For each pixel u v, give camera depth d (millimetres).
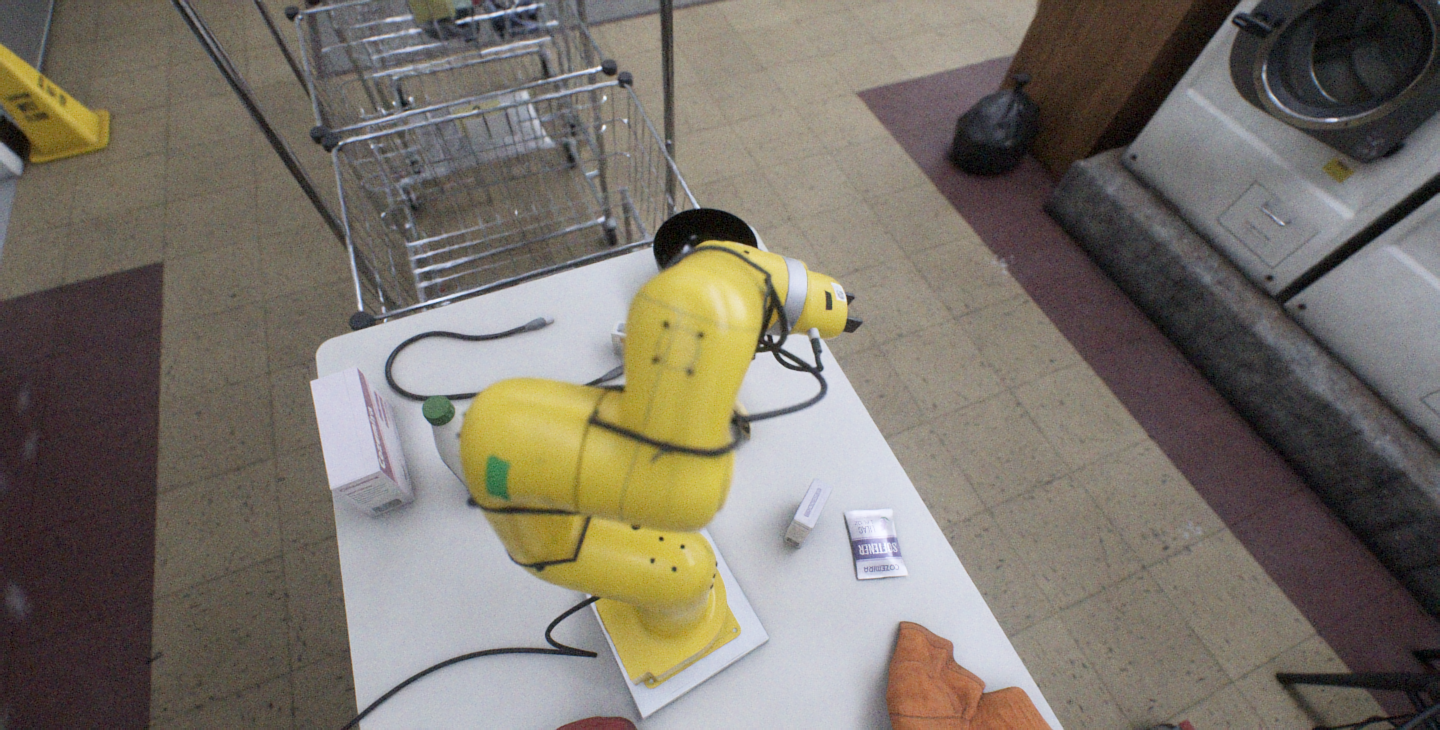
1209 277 1911
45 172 2318
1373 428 1651
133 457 1750
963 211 2365
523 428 355
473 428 362
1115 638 1582
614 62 1587
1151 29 1958
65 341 1940
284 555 1623
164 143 2419
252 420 1820
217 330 1979
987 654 757
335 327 1999
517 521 433
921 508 851
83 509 1669
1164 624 1604
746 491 856
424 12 1804
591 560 516
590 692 722
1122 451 1858
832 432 907
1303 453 1800
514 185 2149
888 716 719
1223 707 1507
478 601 770
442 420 686
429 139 1821
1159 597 1639
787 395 937
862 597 788
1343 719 1502
